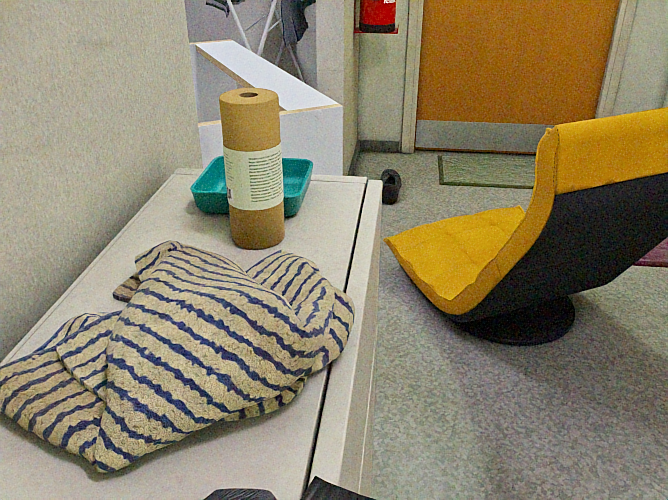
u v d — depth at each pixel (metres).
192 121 0.732
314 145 1.002
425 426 1.487
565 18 2.727
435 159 3.008
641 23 2.676
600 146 1.234
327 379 0.380
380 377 1.639
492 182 2.739
